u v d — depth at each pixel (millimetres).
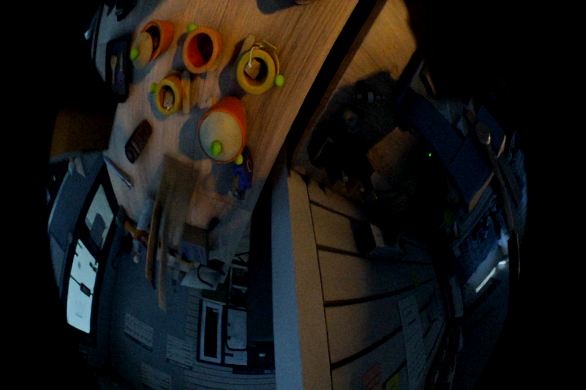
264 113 257
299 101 247
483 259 1919
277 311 285
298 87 232
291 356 204
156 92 162
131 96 172
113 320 929
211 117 178
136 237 256
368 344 243
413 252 635
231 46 180
